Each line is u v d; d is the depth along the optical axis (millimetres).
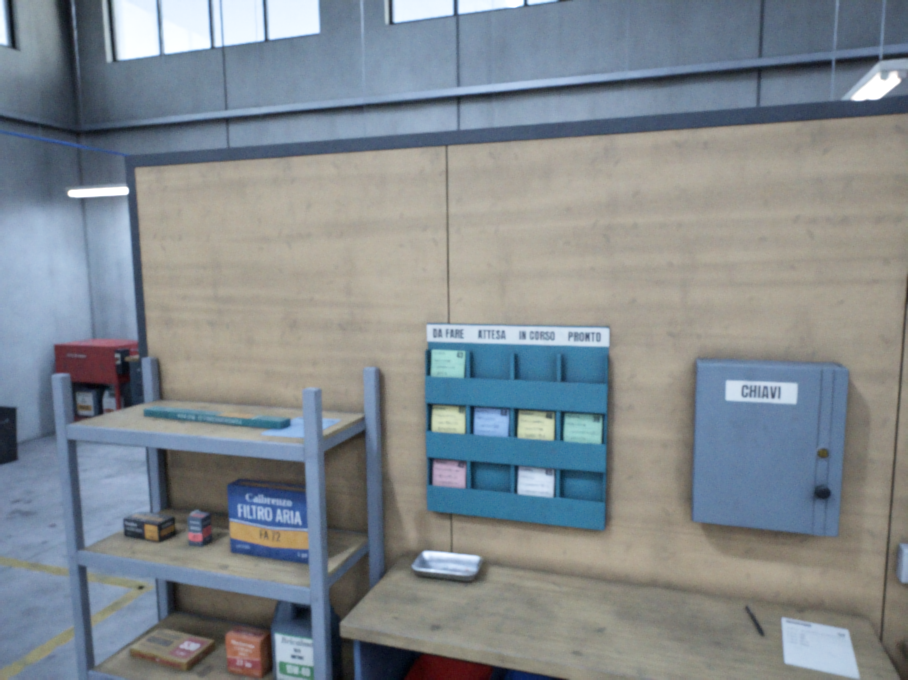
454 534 2062
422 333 2013
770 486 1655
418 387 2039
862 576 1709
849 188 1611
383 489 2122
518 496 1944
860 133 1589
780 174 1654
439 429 2016
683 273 1755
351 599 2213
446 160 1926
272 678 2042
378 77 6200
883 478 1666
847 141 1600
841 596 1731
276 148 2088
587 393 1842
